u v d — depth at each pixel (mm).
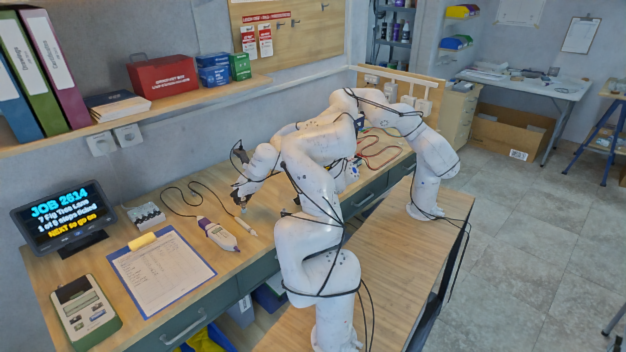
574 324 1806
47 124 871
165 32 1289
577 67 3209
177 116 1433
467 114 3226
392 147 1762
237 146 1753
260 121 1804
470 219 2569
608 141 2839
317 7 1786
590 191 2871
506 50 3570
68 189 1118
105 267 1066
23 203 1157
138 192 1448
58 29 1055
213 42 1445
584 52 3113
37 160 1141
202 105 1518
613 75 3051
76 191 1133
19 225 1030
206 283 1008
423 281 1049
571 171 3155
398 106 1004
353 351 824
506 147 3395
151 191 1433
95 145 1215
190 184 1477
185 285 997
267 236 1183
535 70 3459
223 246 1115
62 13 1048
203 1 1254
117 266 1064
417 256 1140
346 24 2018
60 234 1094
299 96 1952
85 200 1147
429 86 1830
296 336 896
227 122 1651
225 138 1678
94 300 900
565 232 2432
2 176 1088
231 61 1274
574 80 3104
